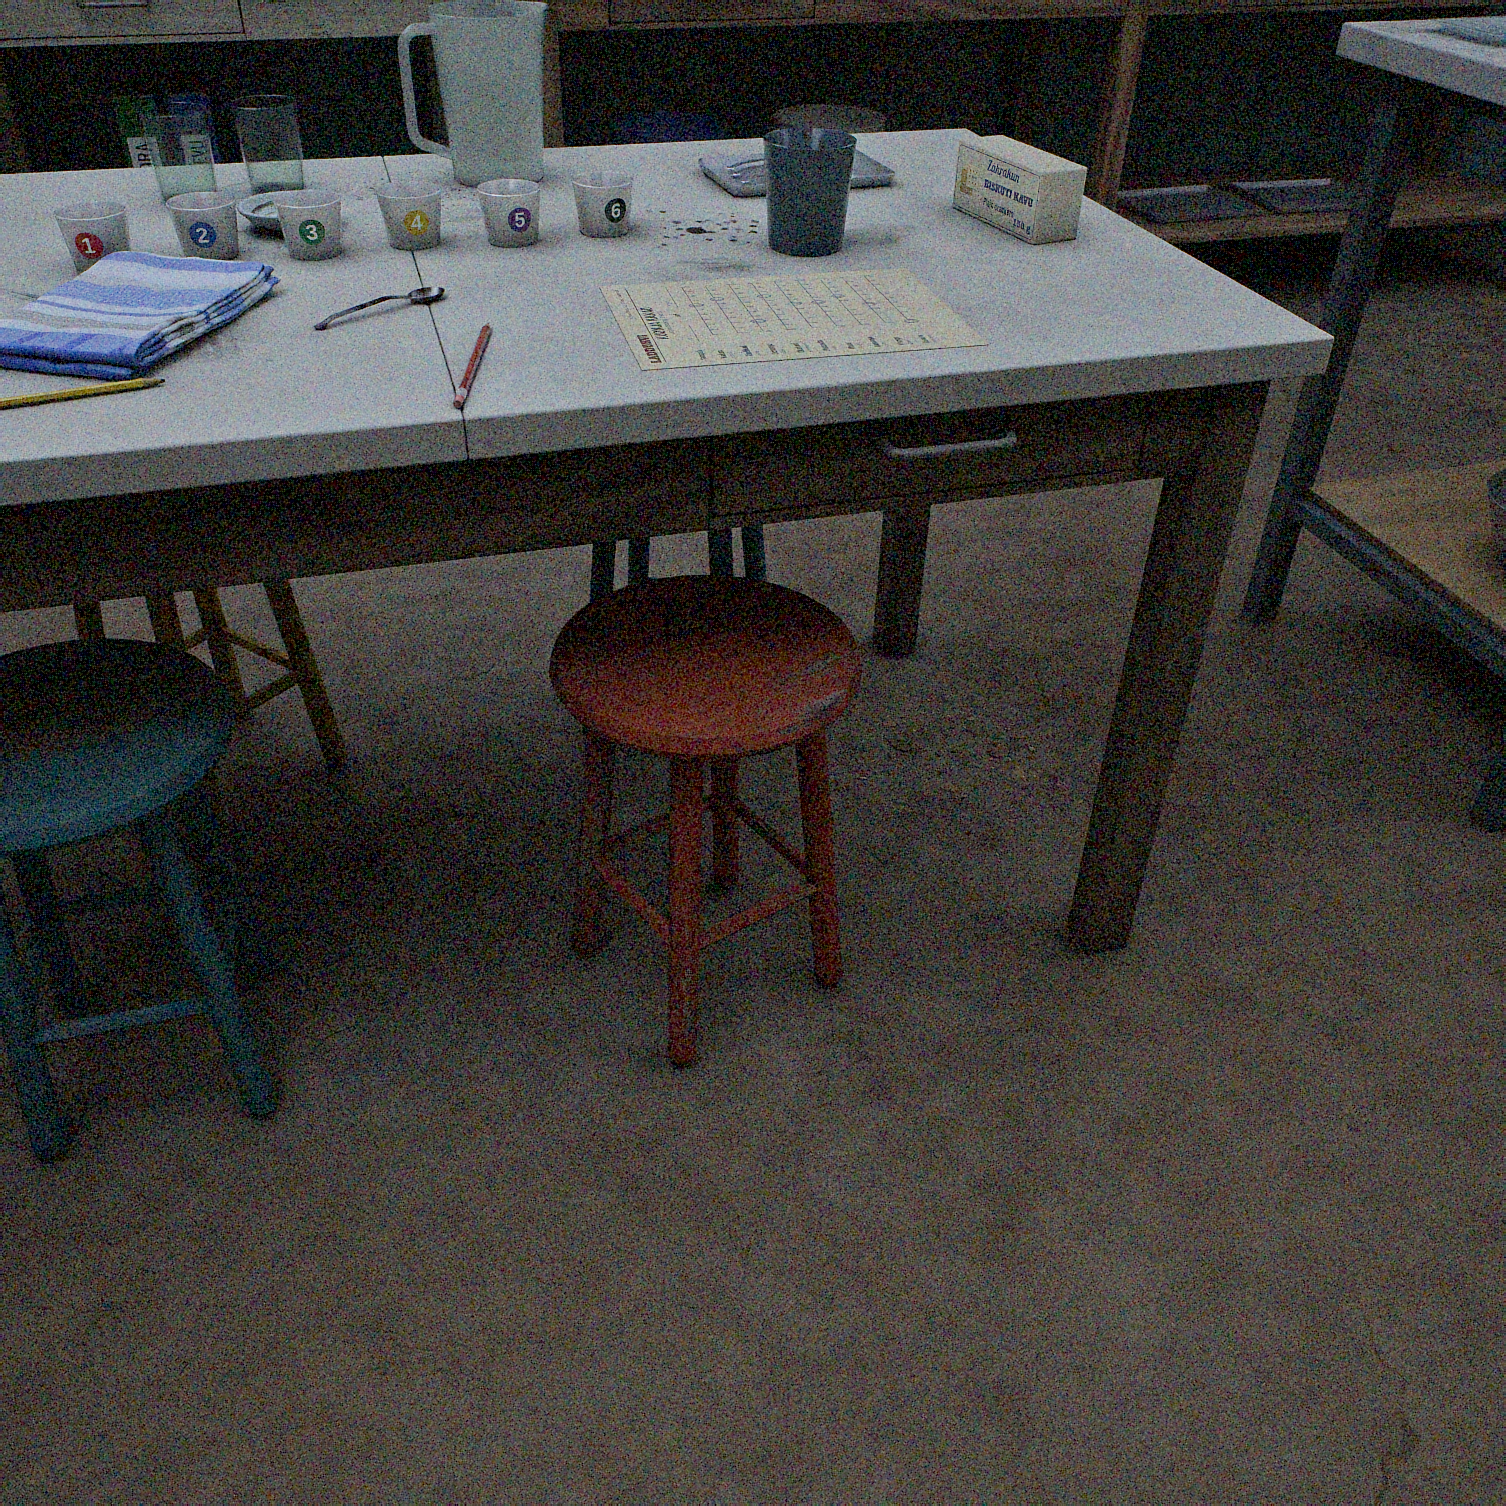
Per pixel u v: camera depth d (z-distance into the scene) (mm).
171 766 1187
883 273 1306
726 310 1214
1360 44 1788
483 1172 1383
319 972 1600
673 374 1092
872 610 2288
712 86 3345
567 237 1382
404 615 2246
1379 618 2299
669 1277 1293
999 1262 1312
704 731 1244
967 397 1125
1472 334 3428
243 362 1095
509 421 1028
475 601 2286
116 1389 1196
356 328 1162
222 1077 1473
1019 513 2585
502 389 1061
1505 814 1836
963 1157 1409
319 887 1717
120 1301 1262
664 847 1791
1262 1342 1252
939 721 2033
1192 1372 1228
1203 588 1358
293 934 1649
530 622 2236
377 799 1860
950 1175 1391
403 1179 1374
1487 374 3209
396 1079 1476
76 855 1756
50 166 3054
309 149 3179
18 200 1449
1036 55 3433
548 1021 1546
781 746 1261
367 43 3088
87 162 3069
